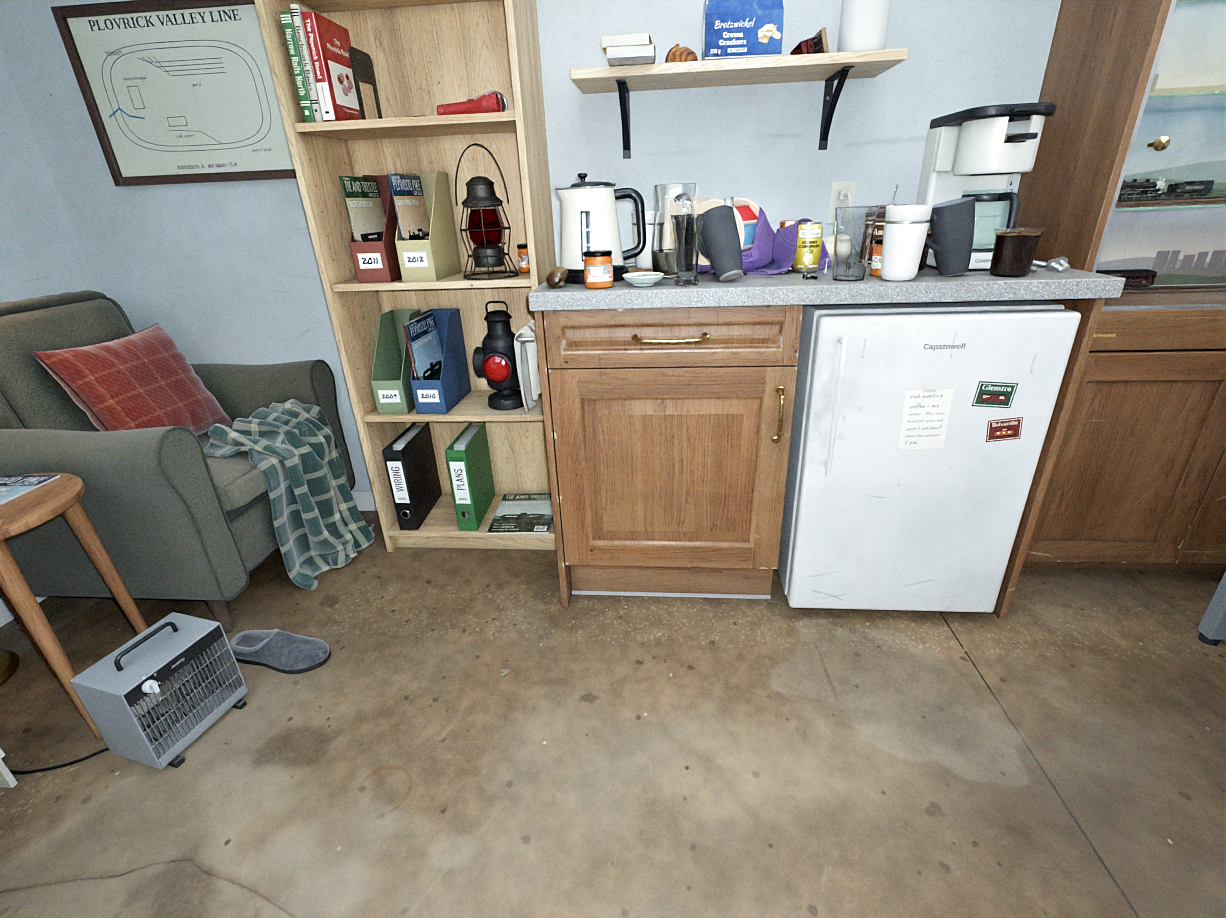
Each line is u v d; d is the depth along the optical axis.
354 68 1.428
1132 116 1.228
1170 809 1.077
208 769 1.229
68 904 0.997
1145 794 1.105
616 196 1.357
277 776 1.208
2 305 1.506
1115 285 1.159
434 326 1.870
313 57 1.393
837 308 1.310
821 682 1.386
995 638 1.499
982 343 1.238
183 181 1.786
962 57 1.508
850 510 1.432
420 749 1.256
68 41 1.650
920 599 1.524
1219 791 1.105
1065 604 1.609
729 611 1.634
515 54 1.342
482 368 1.715
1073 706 1.296
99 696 1.152
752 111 1.598
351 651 1.542
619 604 1.680
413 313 1.829
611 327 1.329
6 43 1.684
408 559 1.934
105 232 1.893
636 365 1.354
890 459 1.366
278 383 1.912
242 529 1.623
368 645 1.560
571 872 1.014
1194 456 1.505
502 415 1.744
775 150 1.633
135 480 1.359
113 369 1.599
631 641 1.538
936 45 1.502
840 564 1.500
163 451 1.342
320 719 1.339
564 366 1.370
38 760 1.265
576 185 1.304
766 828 1.072
